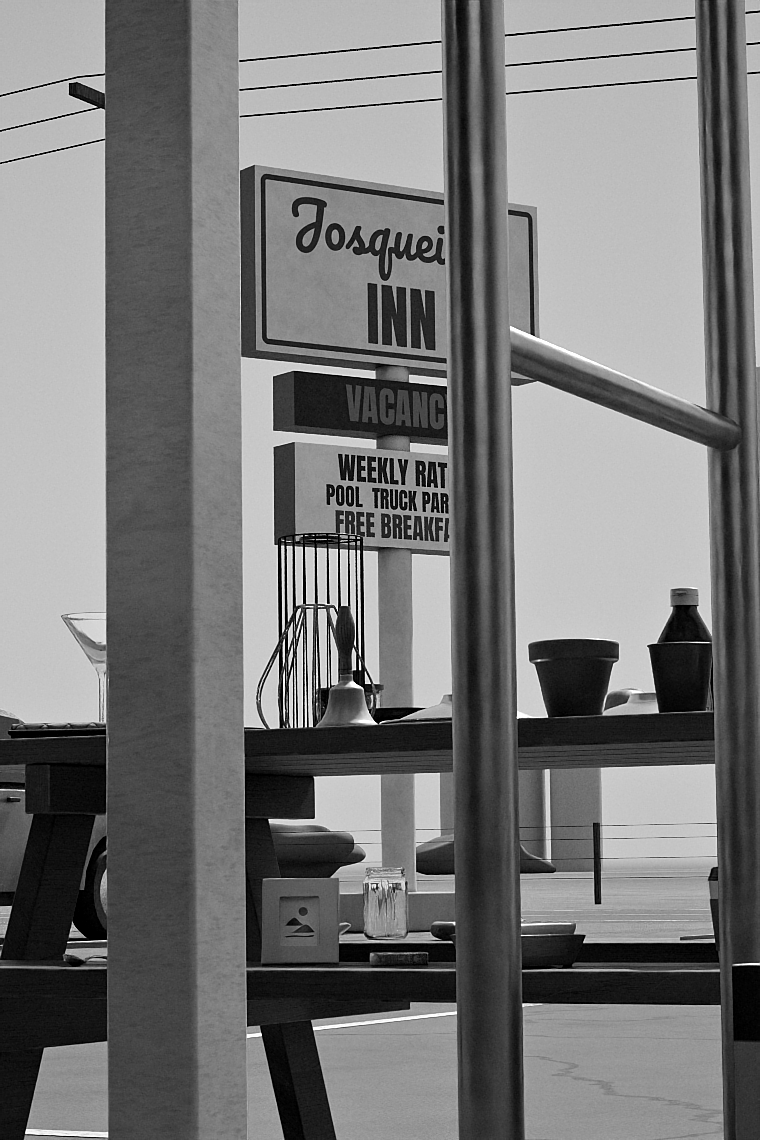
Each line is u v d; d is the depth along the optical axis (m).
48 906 3.807
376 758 3.719
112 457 2.477
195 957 2.397
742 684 2.053
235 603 2.490
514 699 1.647
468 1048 1.621
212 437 2.473
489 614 1.643
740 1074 1.684
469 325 1.661
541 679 3.549
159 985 2.408
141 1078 2.408
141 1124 2.404
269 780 4.268
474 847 1.629
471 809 1.633
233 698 2.477
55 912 3.821
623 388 1.858
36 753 3.770
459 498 1.655
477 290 1.663
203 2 2.504
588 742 3.402
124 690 2.450
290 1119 4.376
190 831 2.407
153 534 2.450
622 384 1.857
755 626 2.060
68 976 3.338
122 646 2.455
